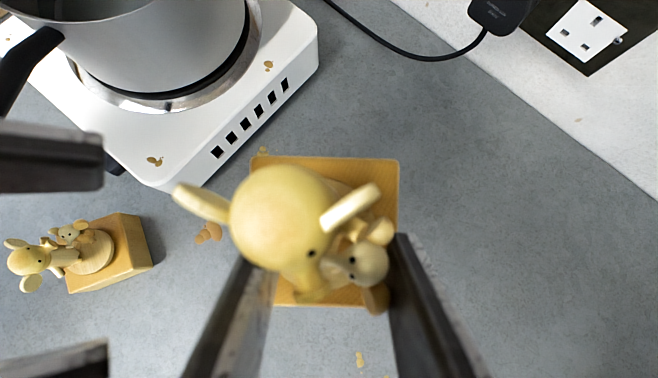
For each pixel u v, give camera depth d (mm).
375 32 408
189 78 279
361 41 404
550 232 368
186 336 322
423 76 399
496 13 267
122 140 289
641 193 384
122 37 215
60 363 55
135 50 229
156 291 329
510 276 354
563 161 387
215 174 358
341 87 390
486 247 360
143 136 291
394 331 87
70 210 341
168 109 293
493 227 365
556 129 395
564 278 358
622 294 358
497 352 337
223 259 340
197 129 295
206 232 344
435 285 77
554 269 359
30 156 61
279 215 57
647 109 312
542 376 335
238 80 307
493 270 355
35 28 213
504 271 355
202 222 347
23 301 320
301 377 321
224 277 336
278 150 368
